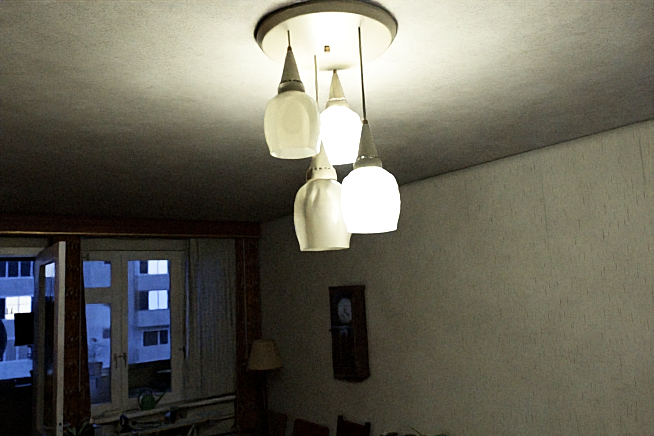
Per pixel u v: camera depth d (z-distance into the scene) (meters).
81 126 2.211
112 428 4.697
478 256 3.312
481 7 1.414
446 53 1.688
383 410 3.946
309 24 1.396
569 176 2.855
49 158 2.676
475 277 3.324
